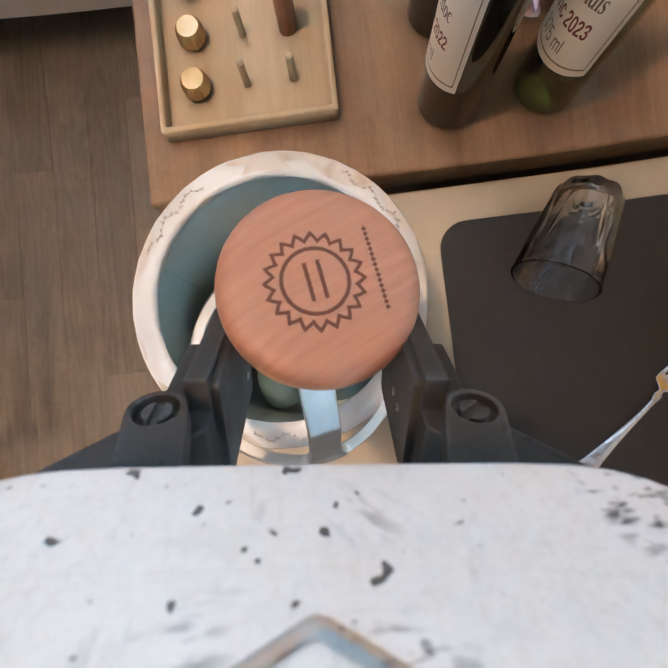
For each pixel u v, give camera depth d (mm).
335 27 407
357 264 102
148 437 75
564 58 324
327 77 399
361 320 99
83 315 1238
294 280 99
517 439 84
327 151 400
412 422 95
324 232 102
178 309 311
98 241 1249
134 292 260
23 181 1273
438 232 409
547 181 406
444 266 406
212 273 361
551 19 318
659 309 392
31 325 1245
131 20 1284
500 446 74
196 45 399
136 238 1243
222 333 103
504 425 79
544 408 393
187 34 390
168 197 406
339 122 401
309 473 50
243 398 117
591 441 388
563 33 311
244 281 98
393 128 398
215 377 89
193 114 404
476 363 399
